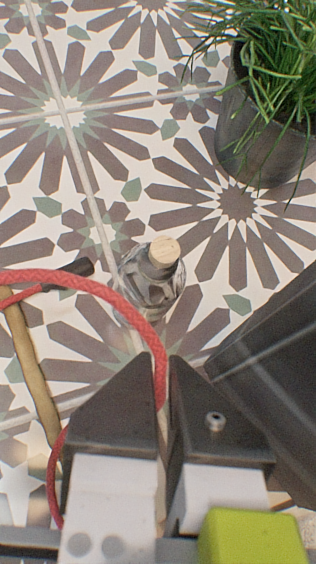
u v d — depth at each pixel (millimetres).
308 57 288
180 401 151
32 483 276
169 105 384
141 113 377
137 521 116
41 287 304
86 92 374
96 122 366
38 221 330
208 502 119
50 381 297
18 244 322
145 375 164
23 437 283
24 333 295
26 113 357
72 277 165
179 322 325
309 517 295
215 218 357
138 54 396
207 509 117
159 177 360
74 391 297
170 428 158
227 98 315
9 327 294
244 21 277
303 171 388
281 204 373
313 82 294
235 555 103
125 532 113
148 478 122
